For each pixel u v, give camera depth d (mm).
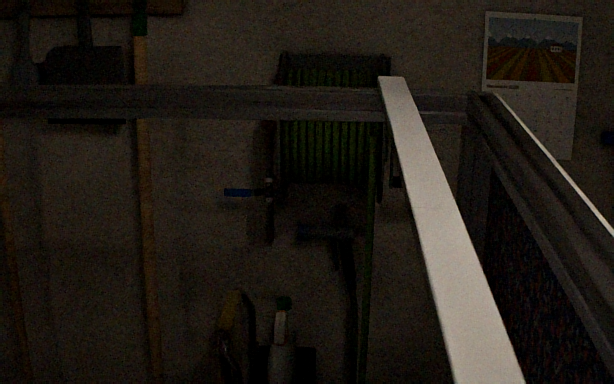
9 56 2016
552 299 798
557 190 741
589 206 692
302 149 1733
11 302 2239
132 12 1942
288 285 2176
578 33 1927
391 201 2088
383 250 2128
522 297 928
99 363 2278
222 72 2007
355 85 1748
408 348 2216
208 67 2007
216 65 2003
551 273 806
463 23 1947
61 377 2309
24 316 2246
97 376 2294
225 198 2106
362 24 1958
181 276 2184
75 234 2158
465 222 1163
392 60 1984
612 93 1981
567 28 1925
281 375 1899
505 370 407
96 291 2208
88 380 2306
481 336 442
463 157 1137
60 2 1940
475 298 487
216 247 2154
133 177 2102
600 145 2017
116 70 1913
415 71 1987
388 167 2064
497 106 1051
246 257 2154
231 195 2001
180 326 2233
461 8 1936
